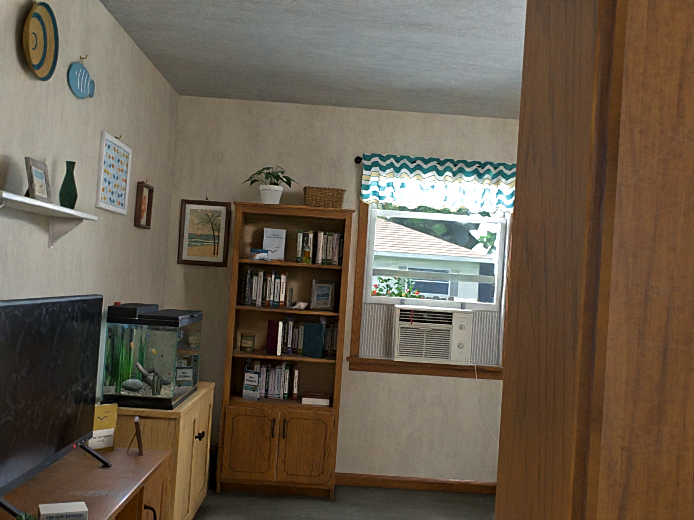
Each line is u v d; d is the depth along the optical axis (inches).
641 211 10.97
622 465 10.90
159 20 138.54
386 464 196.22
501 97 177.23
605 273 11.05
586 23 11.91
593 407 11.05
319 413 180.29
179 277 196.08
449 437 196.72
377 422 196.40
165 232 192.46
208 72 172.51
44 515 87.27
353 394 196.42
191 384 150.60
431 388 196.88
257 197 196.94
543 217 13.62
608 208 11.08
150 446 131.50
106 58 136.06
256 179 190.38
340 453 196.03
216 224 196.19
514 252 15.64
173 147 195.04
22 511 91.03
